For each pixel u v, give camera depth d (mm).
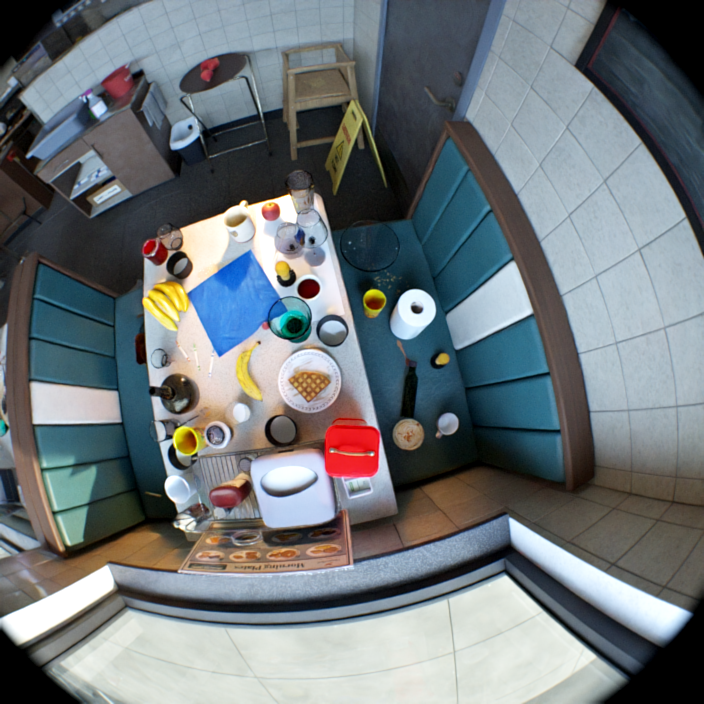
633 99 187
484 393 1015
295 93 1466
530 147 567
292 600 602
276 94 1777
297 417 893
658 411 360
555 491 662
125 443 1125
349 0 984
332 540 649
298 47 1366
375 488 854
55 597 294
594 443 583
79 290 992
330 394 890
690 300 252
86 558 608
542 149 529
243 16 972
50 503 584
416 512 902
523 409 787
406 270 1280
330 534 678
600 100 274
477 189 766
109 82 891
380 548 707
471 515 746
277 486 687
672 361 318
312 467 674
